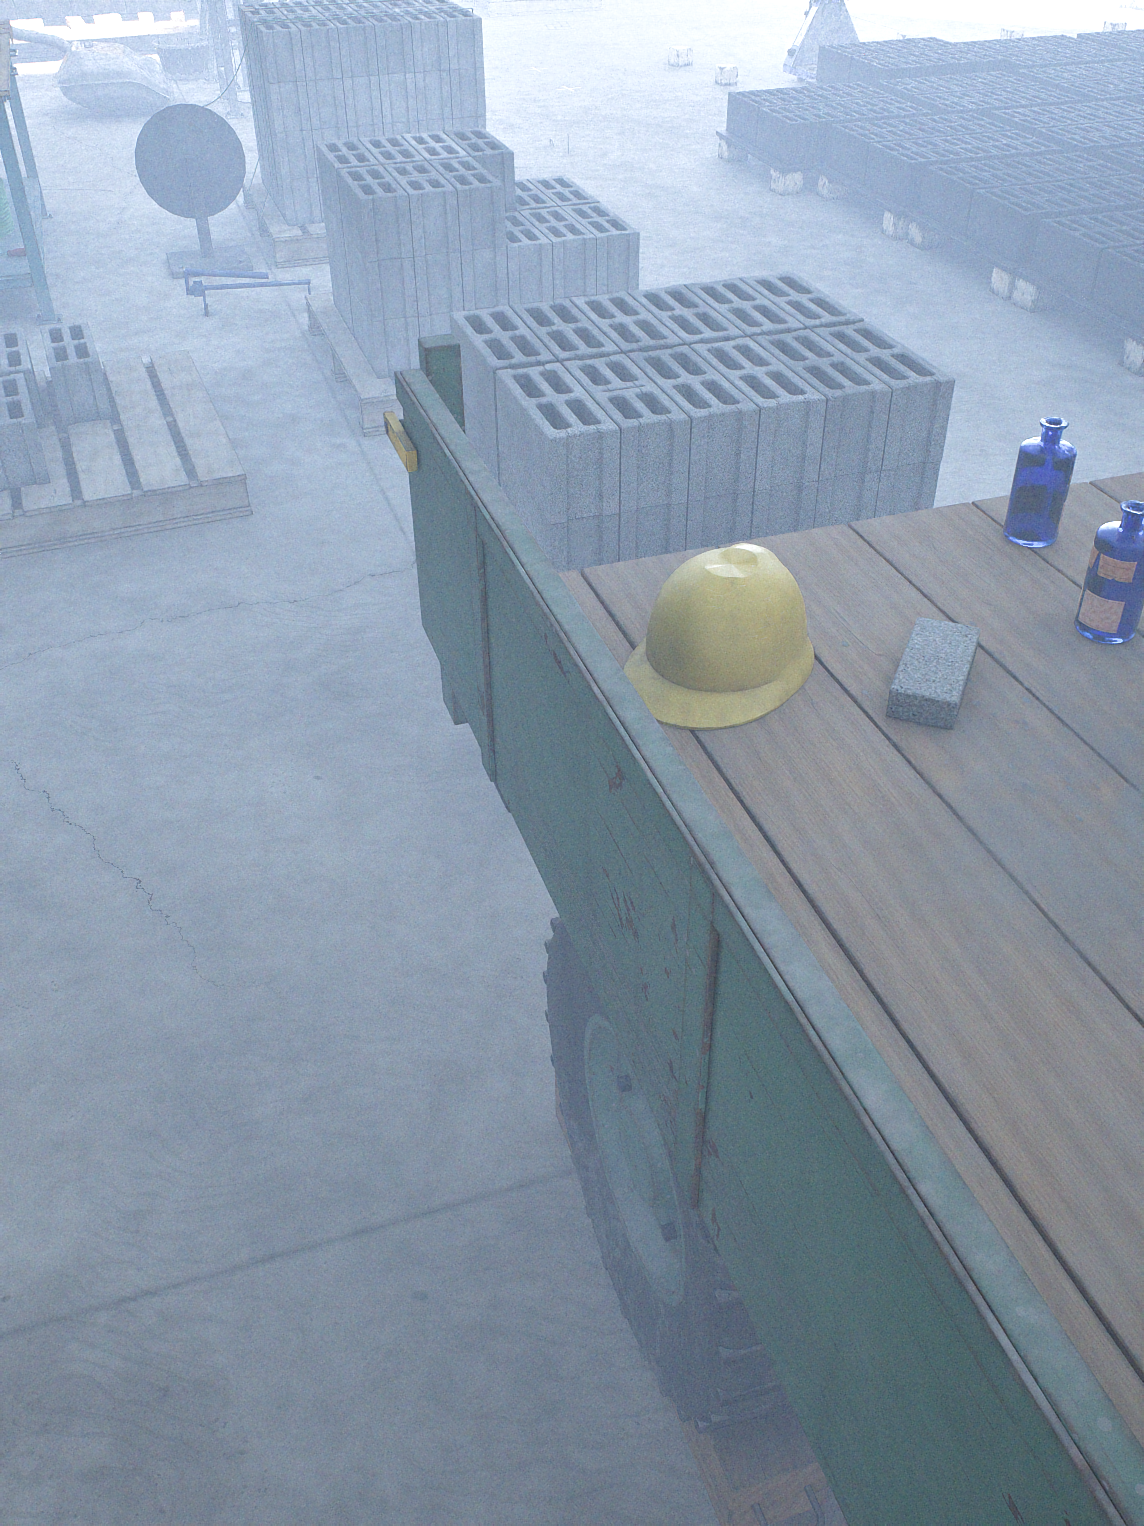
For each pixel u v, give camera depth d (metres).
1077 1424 0.599
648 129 7.891
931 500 3.077
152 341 5.154
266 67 5.557
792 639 1.642
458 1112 2.225
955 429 4.403
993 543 1.969
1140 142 6.159
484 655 1.450
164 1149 2.173
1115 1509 0.571
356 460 4.269
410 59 5.686
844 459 2.943
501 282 4.413
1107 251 4.851
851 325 3.177
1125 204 5.338
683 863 0.938
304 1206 2.085
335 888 2.666
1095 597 1.718
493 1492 1.740
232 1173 2.135
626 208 6.551
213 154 5.756
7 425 3.737
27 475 3.834
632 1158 1.770
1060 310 5.307
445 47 5.702
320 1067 2.304
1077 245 5.001
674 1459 1.770
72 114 8.413
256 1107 2.238
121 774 2.972
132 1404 1.838
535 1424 1.809
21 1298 1.966
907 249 5.968
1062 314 5.270
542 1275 1.986
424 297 4.361
